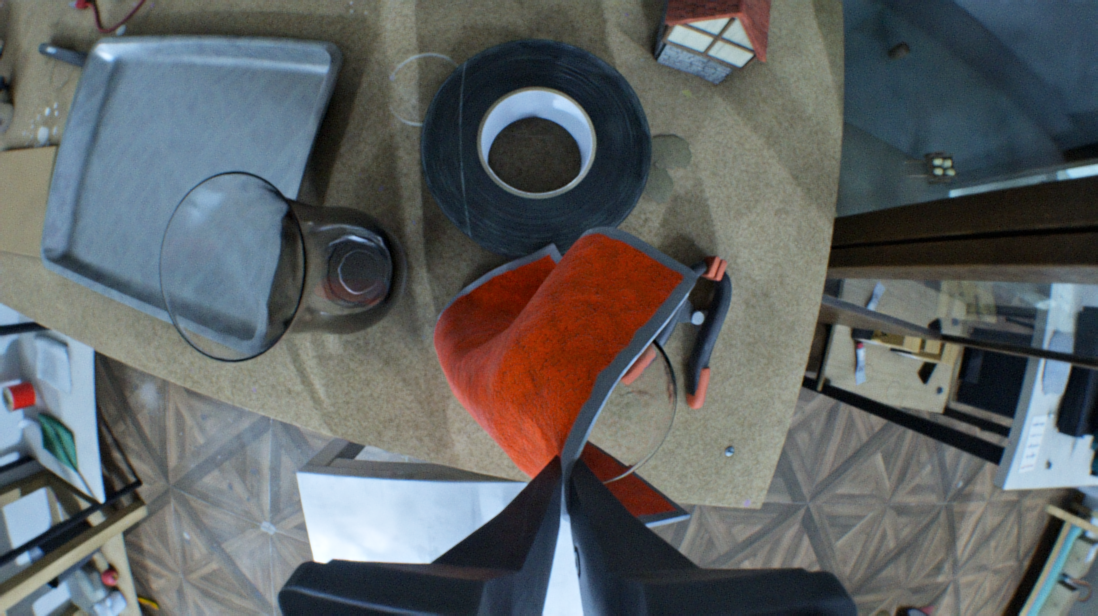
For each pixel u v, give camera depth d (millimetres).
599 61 226
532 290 243
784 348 285
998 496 1265
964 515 1261
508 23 262
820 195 276
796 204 277
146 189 263
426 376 281
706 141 272
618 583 53
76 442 926
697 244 278
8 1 231
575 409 108
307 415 282
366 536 337
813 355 1171
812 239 279
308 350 278
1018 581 1347
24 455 928
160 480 1165
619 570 60
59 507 1008
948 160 307
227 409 1148
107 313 272
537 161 271
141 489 1168
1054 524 1325
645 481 173
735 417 288
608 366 114
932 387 1046
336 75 241
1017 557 1323
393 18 260
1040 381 406
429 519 336
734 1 183
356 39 261
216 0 252
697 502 293
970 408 1212
